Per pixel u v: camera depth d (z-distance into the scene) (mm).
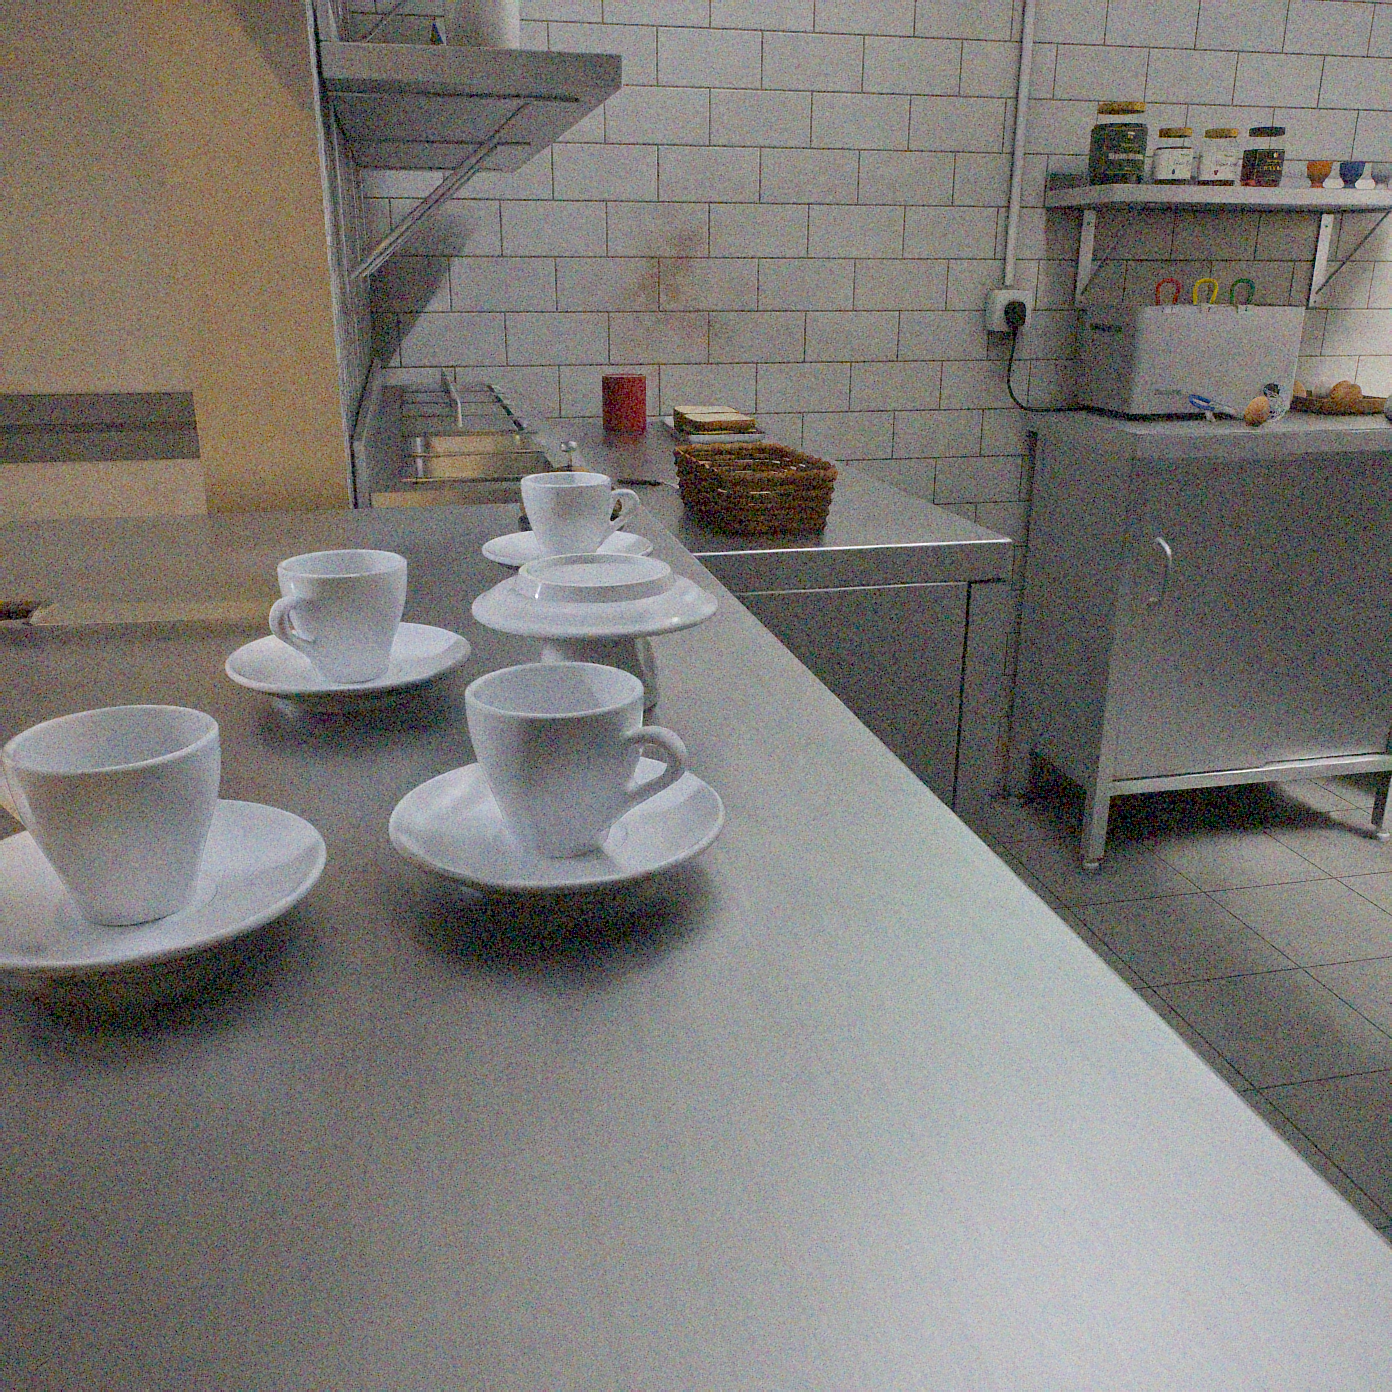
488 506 1152
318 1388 247
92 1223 290
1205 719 2600
